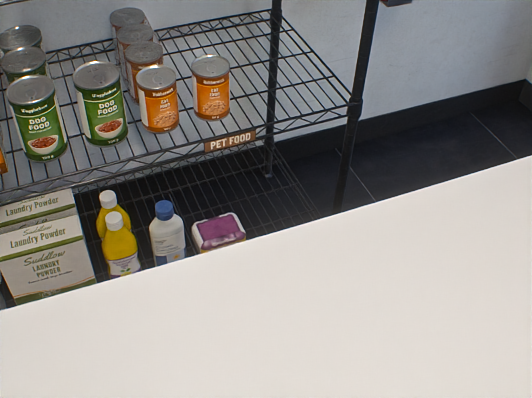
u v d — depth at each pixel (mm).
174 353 568
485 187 754
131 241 1327
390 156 2043
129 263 1367
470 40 1981
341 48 1766
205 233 1470
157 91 1078
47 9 1309
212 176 1892
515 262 667
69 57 1414
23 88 1013
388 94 1992
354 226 696
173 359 563
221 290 624
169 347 572
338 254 665
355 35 1754
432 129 2161
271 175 1938
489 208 727
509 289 640
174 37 1462
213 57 1158
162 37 1488
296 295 624
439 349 583
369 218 706
